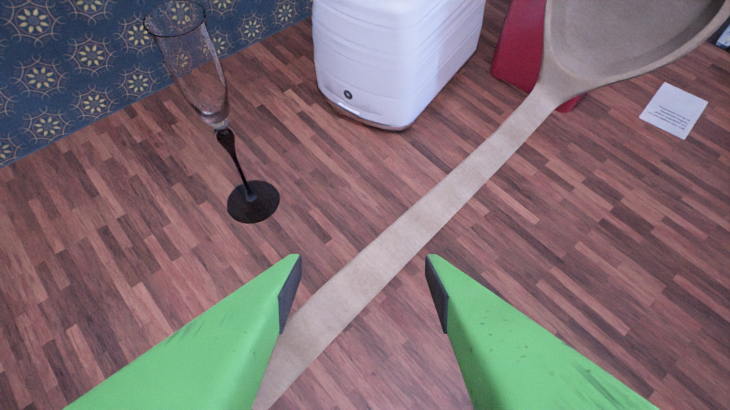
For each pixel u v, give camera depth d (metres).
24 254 0.570
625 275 0.556
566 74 0.219
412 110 0.642
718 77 0.755
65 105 0.649
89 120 0.689
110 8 0.605
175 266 0.562
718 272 0.558
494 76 0.751
